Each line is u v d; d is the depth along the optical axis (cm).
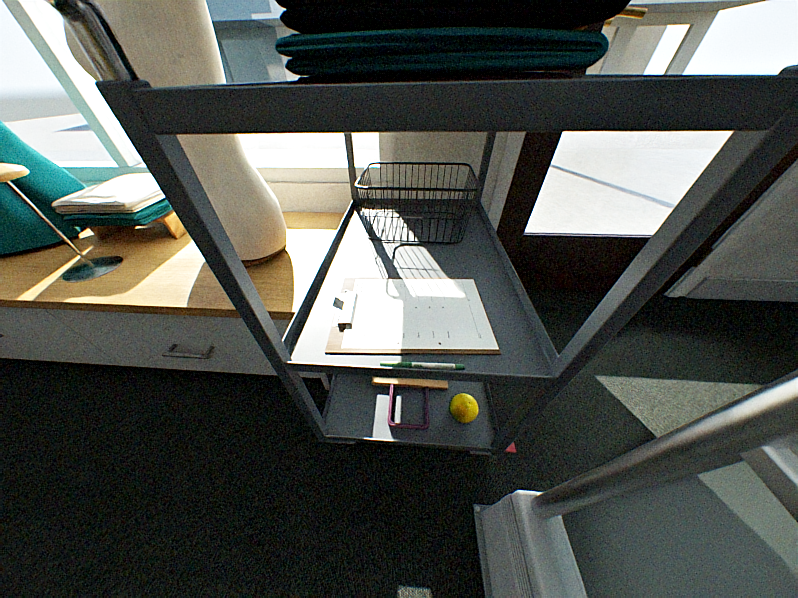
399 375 41.8
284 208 111.7
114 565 60.1
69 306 66.7
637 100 16.0
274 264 77.1
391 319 51.7
